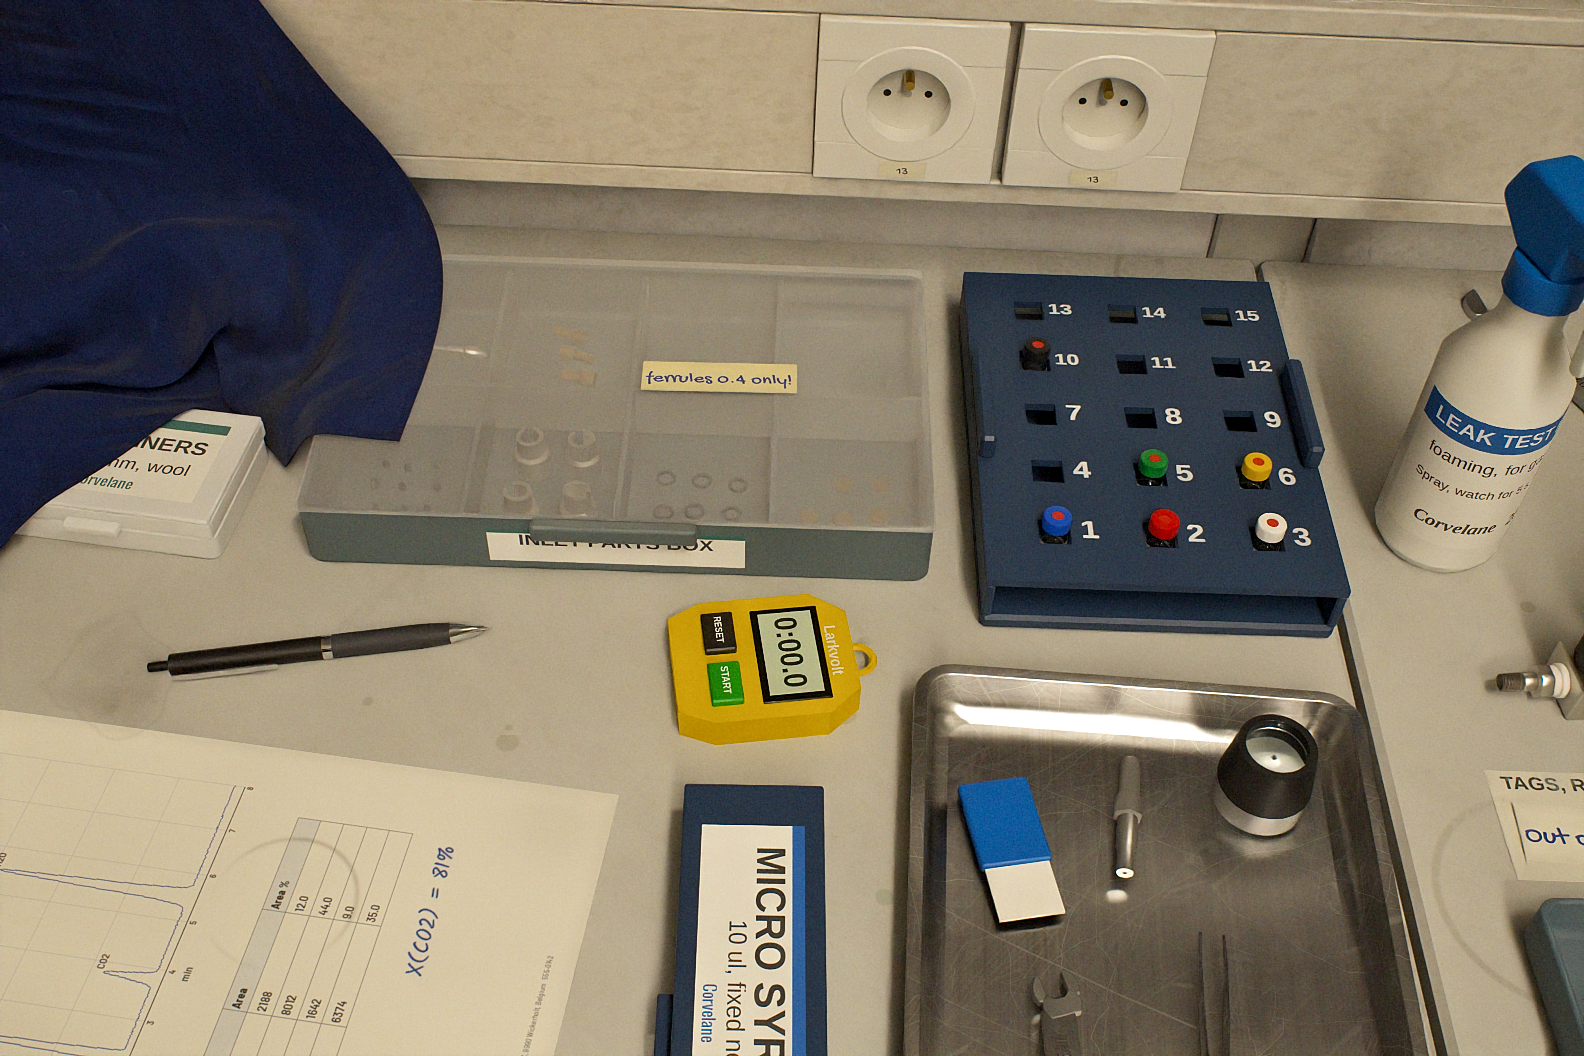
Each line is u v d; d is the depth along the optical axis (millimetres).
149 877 638
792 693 684
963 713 695
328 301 829
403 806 661
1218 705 688
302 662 709
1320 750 687
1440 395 701
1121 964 623
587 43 769
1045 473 782
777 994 580
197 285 812
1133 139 791
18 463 741
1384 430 818
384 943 622
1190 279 842
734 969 586
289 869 641
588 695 701
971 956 623
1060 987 616
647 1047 598
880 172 809
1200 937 624
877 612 734
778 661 694
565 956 620
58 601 727
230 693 697
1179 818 666
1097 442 762
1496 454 698
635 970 618
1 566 740
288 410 771
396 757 678
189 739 680
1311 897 643
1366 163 799
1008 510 733
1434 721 702
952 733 690
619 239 903
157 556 746
